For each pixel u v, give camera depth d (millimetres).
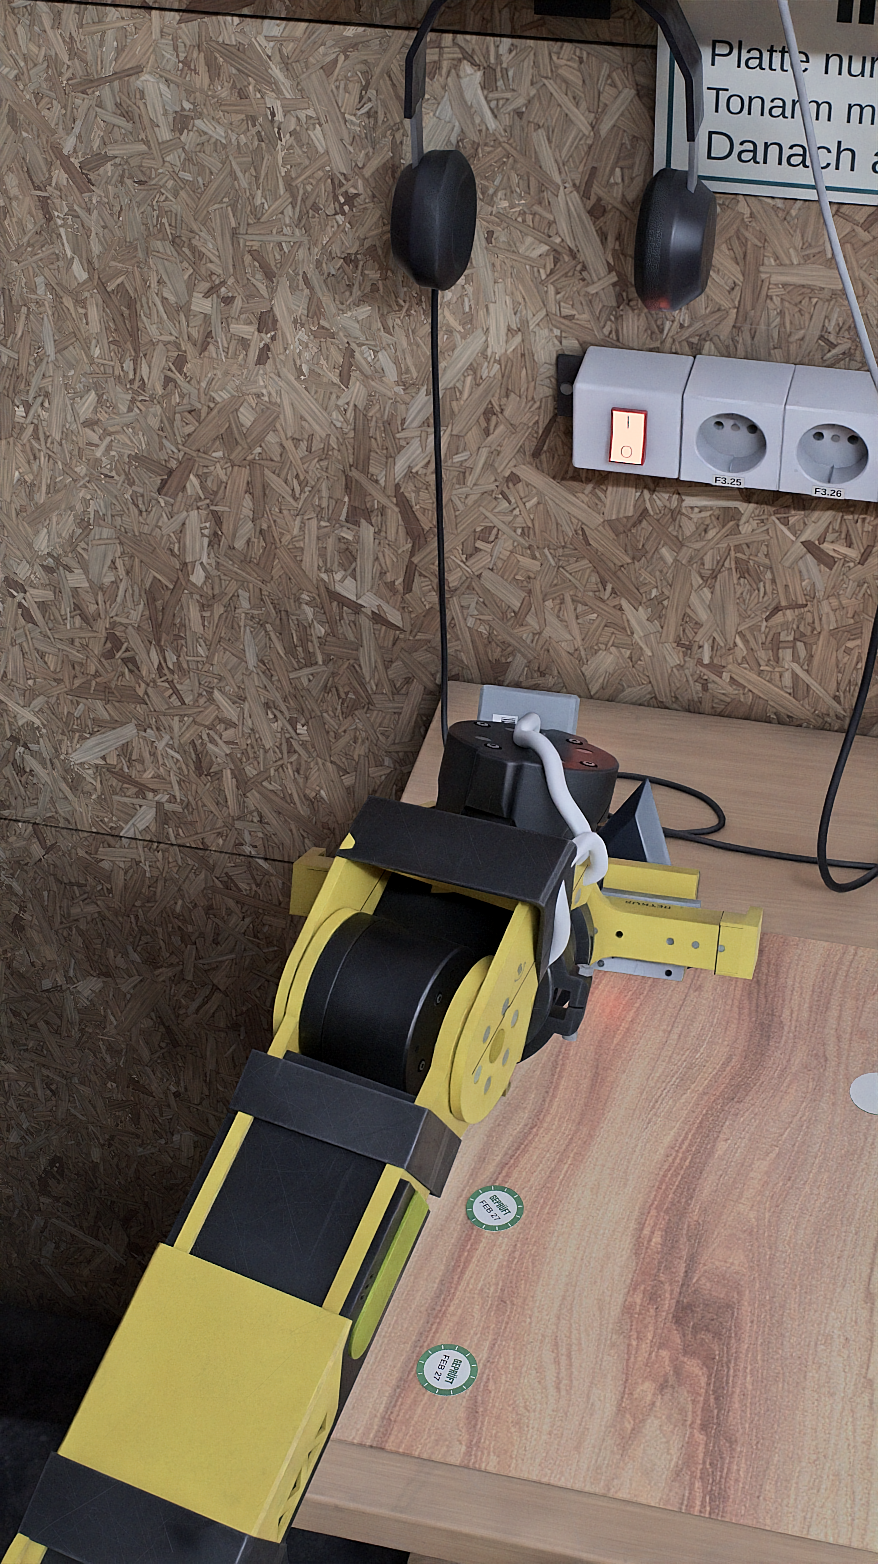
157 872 1741
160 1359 743
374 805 814
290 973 790
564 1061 1291
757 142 1252
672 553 1442
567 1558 1075
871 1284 1174
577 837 799
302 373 1424
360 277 1371
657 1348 1150
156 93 1328
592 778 826
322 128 1316
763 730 1497
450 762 836
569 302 1347
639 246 1224
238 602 1553
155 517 1525
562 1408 1126
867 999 1318
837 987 1326
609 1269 1186
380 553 1498
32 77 1341
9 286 1437
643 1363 1144
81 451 1505
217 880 1730
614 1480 1096
